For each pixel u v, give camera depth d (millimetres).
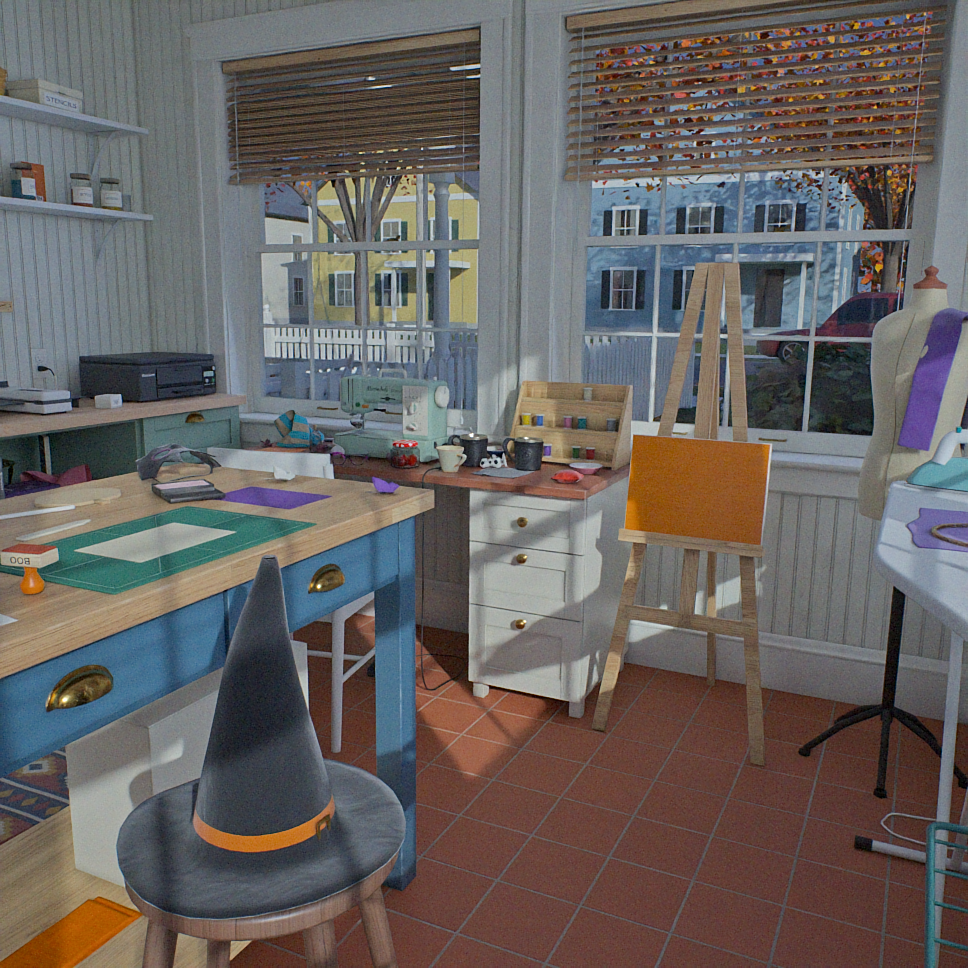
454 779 2513
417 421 3112
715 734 2795
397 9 3314
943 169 2652
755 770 2580
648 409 3313
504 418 3399
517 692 3084
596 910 1976
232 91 3740
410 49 3357
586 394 3149
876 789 2458
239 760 1032
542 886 2054
